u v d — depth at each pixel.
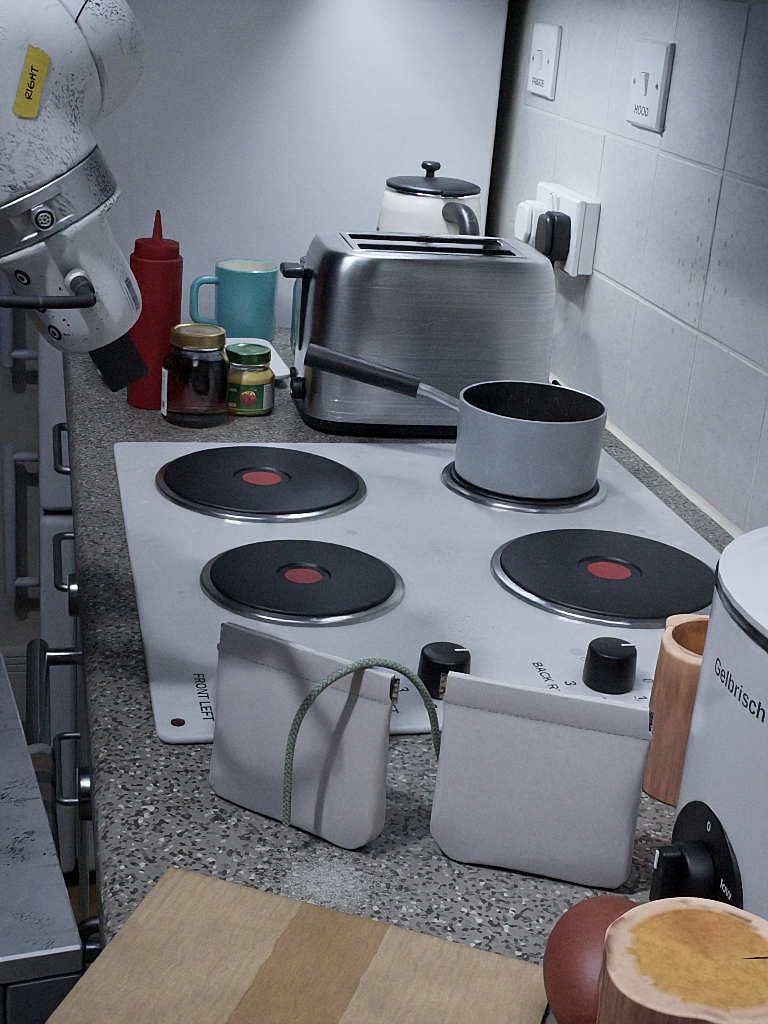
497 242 1.577
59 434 1.698
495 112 1.916
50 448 1.946
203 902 0.734
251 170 1.872
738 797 0.674
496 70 1.896
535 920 0.750
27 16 0.605
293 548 1.164
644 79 1.482
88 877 1.508
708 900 0.614
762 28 1.266
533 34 1.824
